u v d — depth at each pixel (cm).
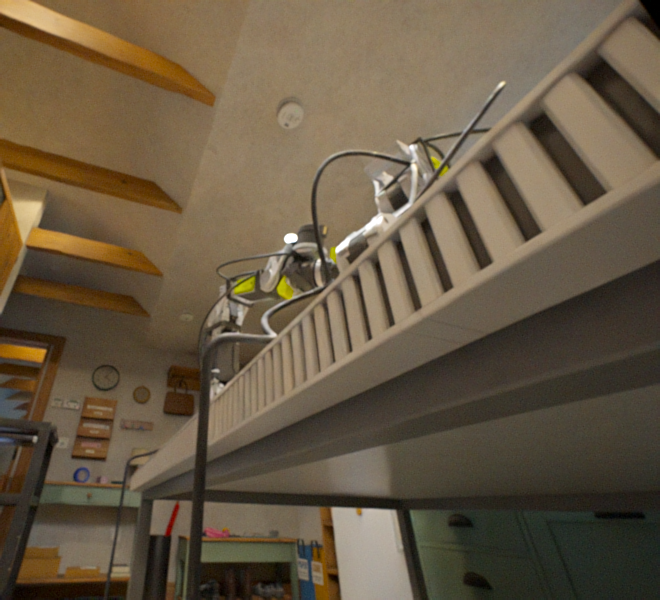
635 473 51.5
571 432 31.7
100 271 327.2
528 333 11.9
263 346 352.8
